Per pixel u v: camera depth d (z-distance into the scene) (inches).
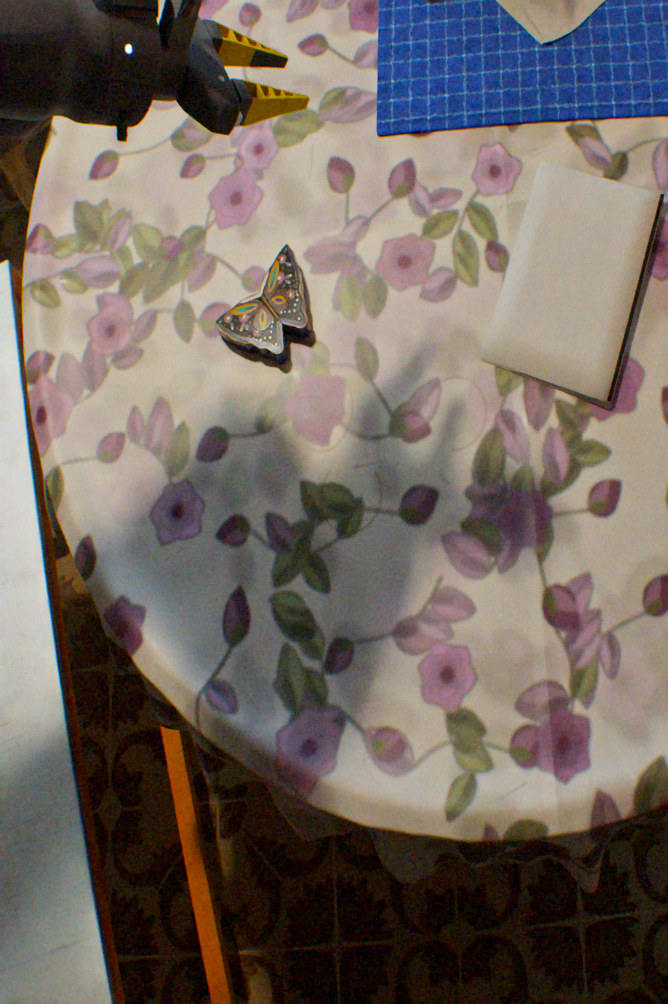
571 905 70.16
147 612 47.35
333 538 47.52
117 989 48.72
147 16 35.20
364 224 51.70
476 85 52.94
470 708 44.70
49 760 51.05
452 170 51.93
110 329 51.94
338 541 47.45
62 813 50.24
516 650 45.13
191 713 45.82
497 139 52.11
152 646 46.65
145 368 51.08
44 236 53.53
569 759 43.52
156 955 72.54
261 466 48.90
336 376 49.66
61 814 50.23
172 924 73.02
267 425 49.42
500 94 52.62
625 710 43.84
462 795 43.41
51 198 54.15
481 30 53.86
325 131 53.50
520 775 43.54
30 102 33.32
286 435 49.16
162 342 51.35
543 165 51.25
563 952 69.37
